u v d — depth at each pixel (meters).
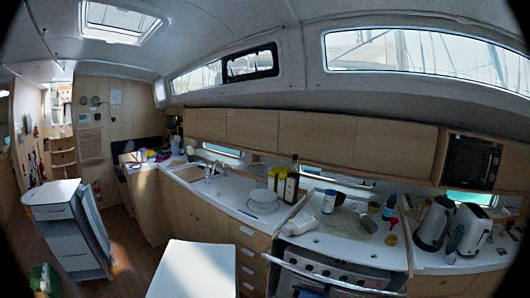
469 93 0.312
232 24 0.785
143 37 0.885
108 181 1.689
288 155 1.169
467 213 0.298
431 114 0.584
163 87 1.910
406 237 0.498
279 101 1.108
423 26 0.361
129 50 1.004
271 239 0.614
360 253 0.485
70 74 1.126
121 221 1.484
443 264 0.258
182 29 0.830
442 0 0.213
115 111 1.732
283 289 0.670
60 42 0.440
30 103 0.708
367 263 0.425
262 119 1.236
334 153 0.966
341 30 0.618
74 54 0.712
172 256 0.571
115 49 0.915
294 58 0.775
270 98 1.087
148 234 1.239
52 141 1.407
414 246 0.412
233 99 1.285
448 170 0.495
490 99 0.228
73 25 0.383
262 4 0.609
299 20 0.695
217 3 0.612
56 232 0.393
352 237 0.587
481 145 0.350
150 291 0.351
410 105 0.604
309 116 1.034
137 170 1.180
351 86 0.680
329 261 0.549
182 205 1.145
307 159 1.091
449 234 0.375
